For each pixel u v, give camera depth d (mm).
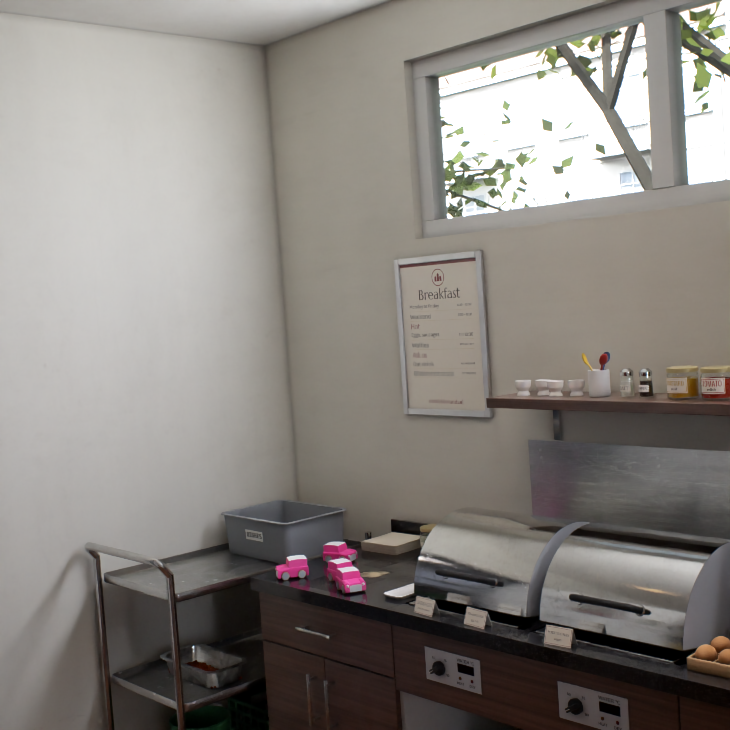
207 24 3865
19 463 3574
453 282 3619
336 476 4163
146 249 3895
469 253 3546
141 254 3881
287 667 3458
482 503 3623
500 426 3535
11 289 3558
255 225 4217
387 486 3958
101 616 3719
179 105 3989
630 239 3113
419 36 3643
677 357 3035
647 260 3078
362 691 3197
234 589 4144
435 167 3722
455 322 3629
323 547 3636
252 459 4203
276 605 3471
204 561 3914
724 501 2965
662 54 3020
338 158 3993
